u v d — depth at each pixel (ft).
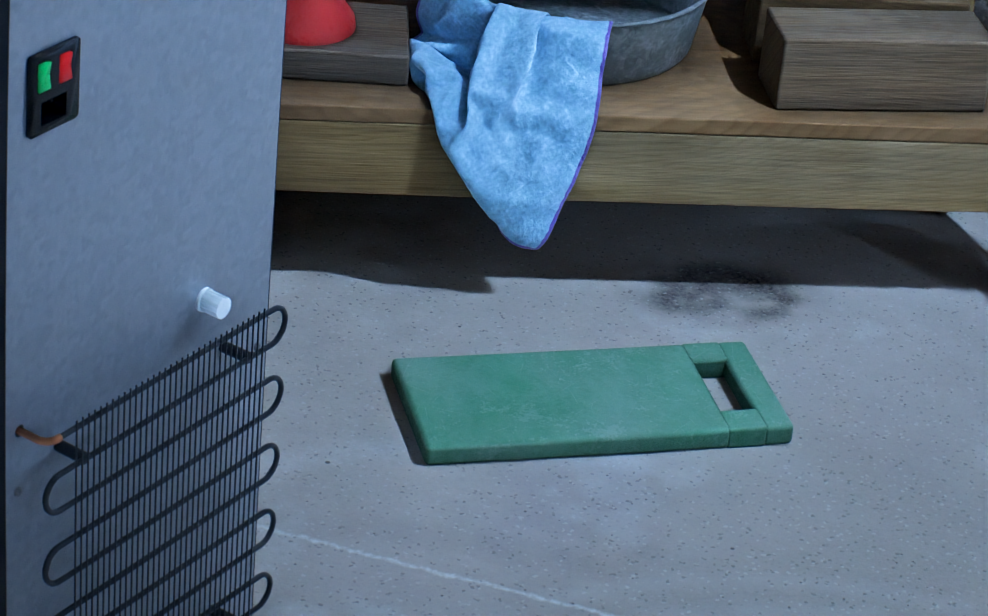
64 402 6.685
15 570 6.708
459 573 8.945
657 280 10.834
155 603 7.297
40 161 6.333
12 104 6.186
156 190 6.758
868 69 10.461
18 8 6.106
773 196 10.510
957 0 10.835
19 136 6.241
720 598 8.942
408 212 11.155
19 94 6.197
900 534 9.364
